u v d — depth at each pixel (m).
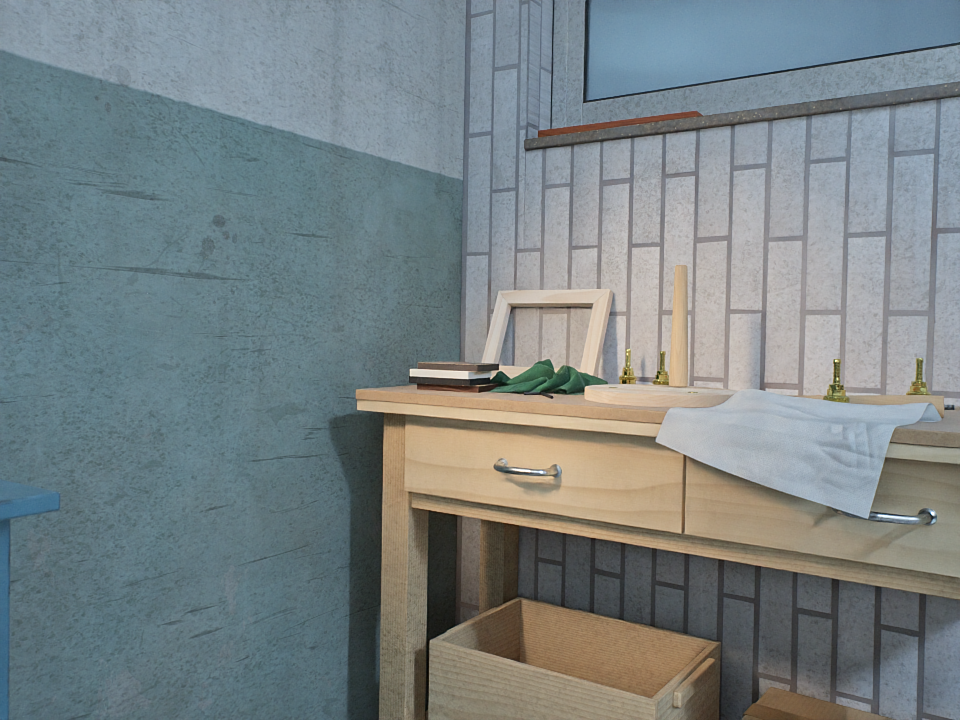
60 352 1.108
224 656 1.349
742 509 1.120
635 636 1.543
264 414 1.402
